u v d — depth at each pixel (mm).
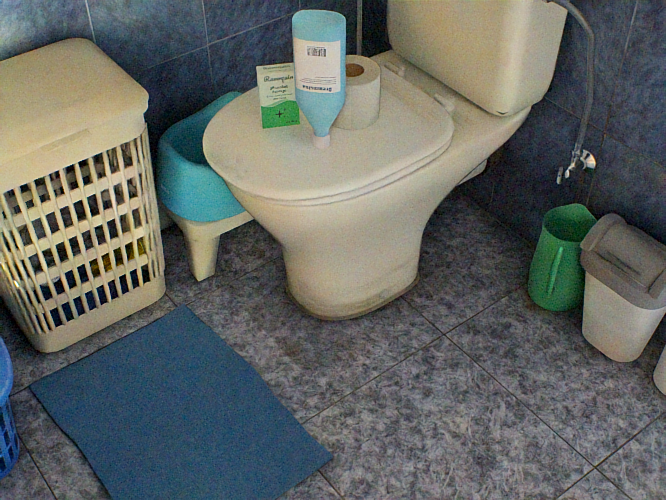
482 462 1609
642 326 1669
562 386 1733
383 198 1574
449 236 2053
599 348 1790
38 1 1649
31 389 1729
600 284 1678
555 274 1749
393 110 1643
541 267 1824
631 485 1572
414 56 1803
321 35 1386
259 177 1509
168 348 1803
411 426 1668
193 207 1875
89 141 1544
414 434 1655
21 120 1500
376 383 1743
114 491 1560
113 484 1571
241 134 1596
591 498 1554
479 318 1866
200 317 1876
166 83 1937
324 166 1525
